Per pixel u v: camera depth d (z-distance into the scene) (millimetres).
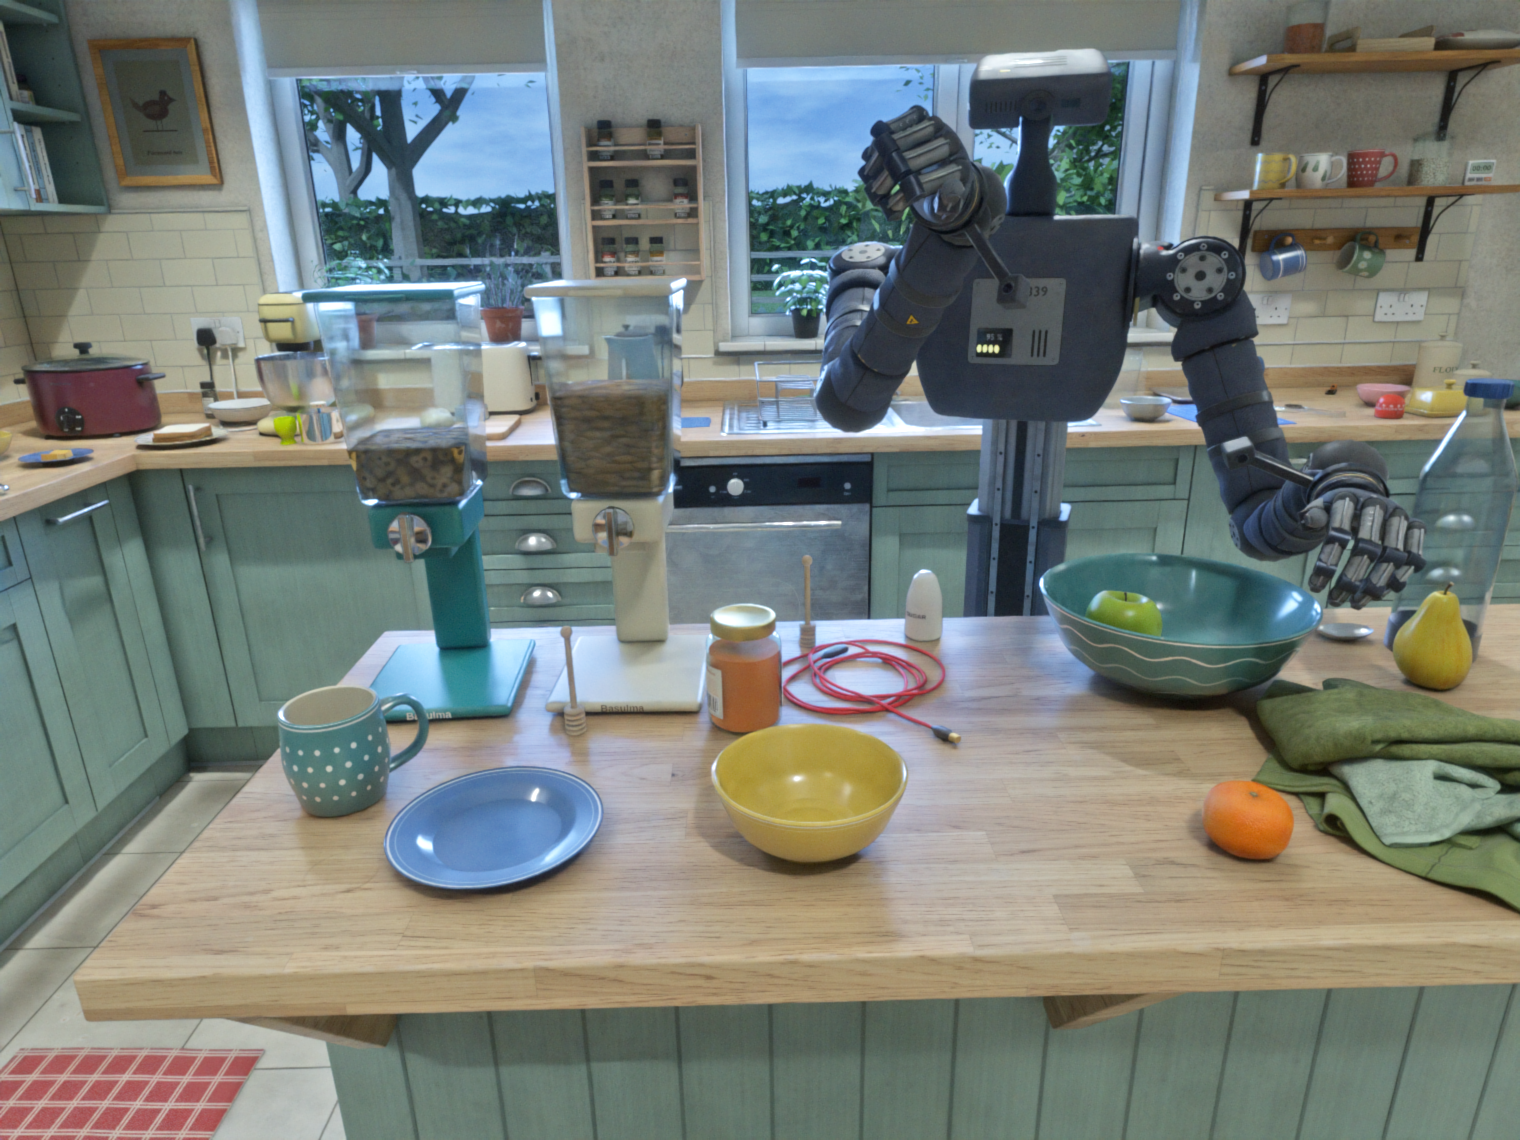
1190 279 1229
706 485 2383
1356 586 761
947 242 925
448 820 793
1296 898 687
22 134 2456
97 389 2457
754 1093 1016
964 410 1376
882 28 2660
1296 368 2881
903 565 2482
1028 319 1309
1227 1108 1032
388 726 963
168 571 2451
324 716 851
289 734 781
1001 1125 1036
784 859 742
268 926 681
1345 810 751
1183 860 731
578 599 2500
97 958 654
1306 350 2875
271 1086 1663
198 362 2840
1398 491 2428
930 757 884
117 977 639
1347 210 2747
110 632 2282
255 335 2817
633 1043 992
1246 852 717
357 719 792
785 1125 1031
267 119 2743
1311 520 764
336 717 856
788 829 682
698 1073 1006
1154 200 2899
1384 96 2659
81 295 2774
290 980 641
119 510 2313
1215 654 885
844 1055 1001
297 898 710
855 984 649
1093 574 1119
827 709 969
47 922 2084
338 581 2474
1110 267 1265
